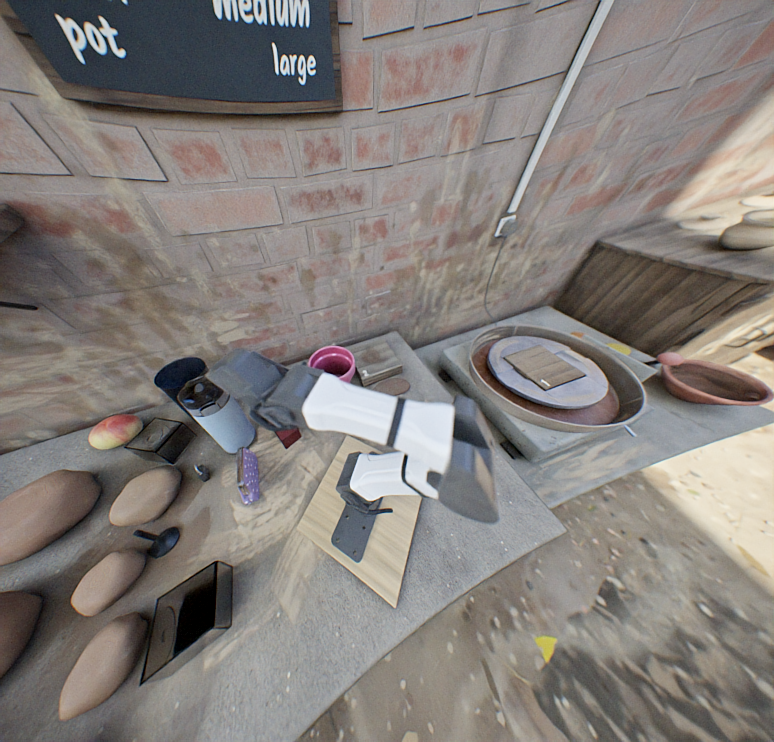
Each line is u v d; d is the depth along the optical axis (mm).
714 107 991
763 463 1485
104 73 445
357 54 535
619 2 687
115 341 686
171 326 708
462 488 284
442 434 287
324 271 772
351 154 619
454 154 718
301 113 535
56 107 462
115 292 620
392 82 576
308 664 478
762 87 1020
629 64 780
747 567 1225
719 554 1242
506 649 1033
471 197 818
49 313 611
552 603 1106
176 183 542
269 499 629
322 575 539
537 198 929
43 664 516
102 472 703
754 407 978
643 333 1187
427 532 578
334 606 513
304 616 508
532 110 736
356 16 513
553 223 1043
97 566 540
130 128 487
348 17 507
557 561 1181
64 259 562
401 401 319
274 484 650
